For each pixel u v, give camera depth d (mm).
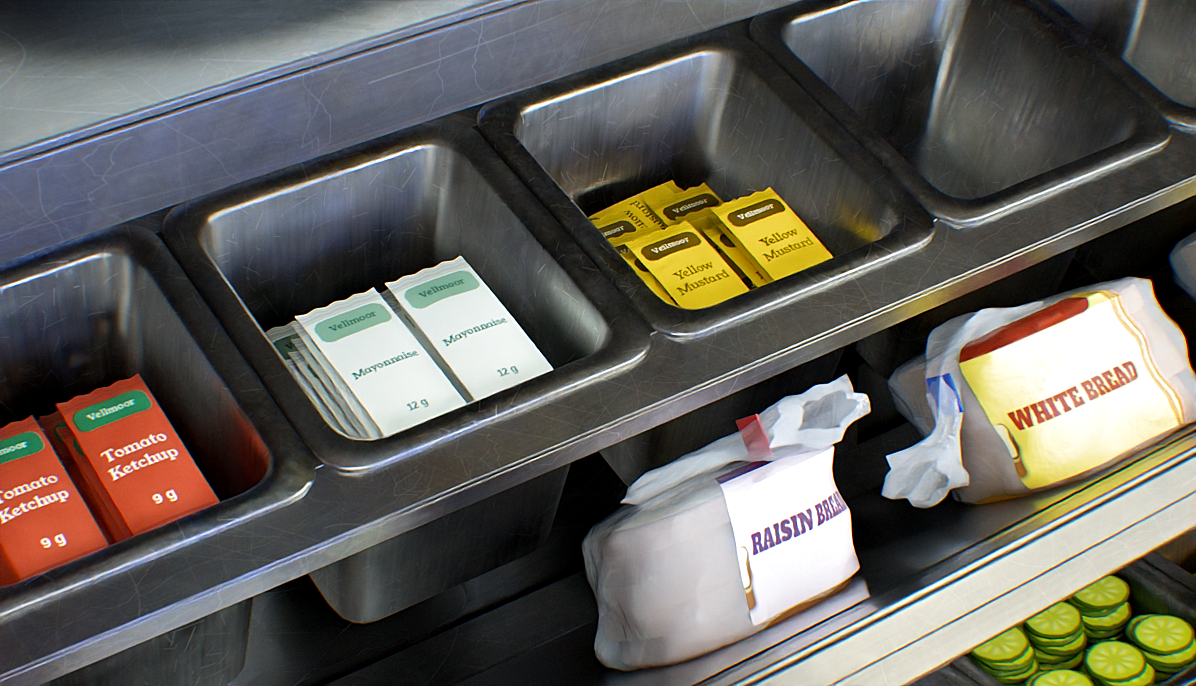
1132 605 1411
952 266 966
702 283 976
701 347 911
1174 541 1488
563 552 1246
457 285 943
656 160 1086
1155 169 1034
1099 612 1385
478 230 990
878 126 1180
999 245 980
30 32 687
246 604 891
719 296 973
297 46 659
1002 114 1144
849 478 1319
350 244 995
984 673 1321
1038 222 995
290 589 1140
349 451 844
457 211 1000
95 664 854
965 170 1183
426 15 674
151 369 937
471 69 687
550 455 865
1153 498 941
